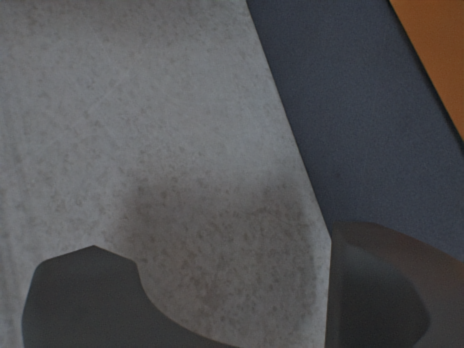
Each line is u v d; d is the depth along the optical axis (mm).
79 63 321
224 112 364
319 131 367
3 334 247
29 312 120
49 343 105
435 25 291
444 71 289
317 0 360
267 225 347
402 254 140
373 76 331
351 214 351
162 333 107
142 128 326
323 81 361
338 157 356
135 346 103
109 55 334
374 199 337
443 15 287
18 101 293
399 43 316
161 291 293
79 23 332
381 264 137
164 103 342
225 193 339
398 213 324
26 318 118
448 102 289
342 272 156
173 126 339
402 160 320
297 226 359
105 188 299
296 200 367
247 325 312
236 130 363
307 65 371
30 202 276
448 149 297
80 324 111
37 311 119
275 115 387
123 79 333
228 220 333
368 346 147
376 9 326
